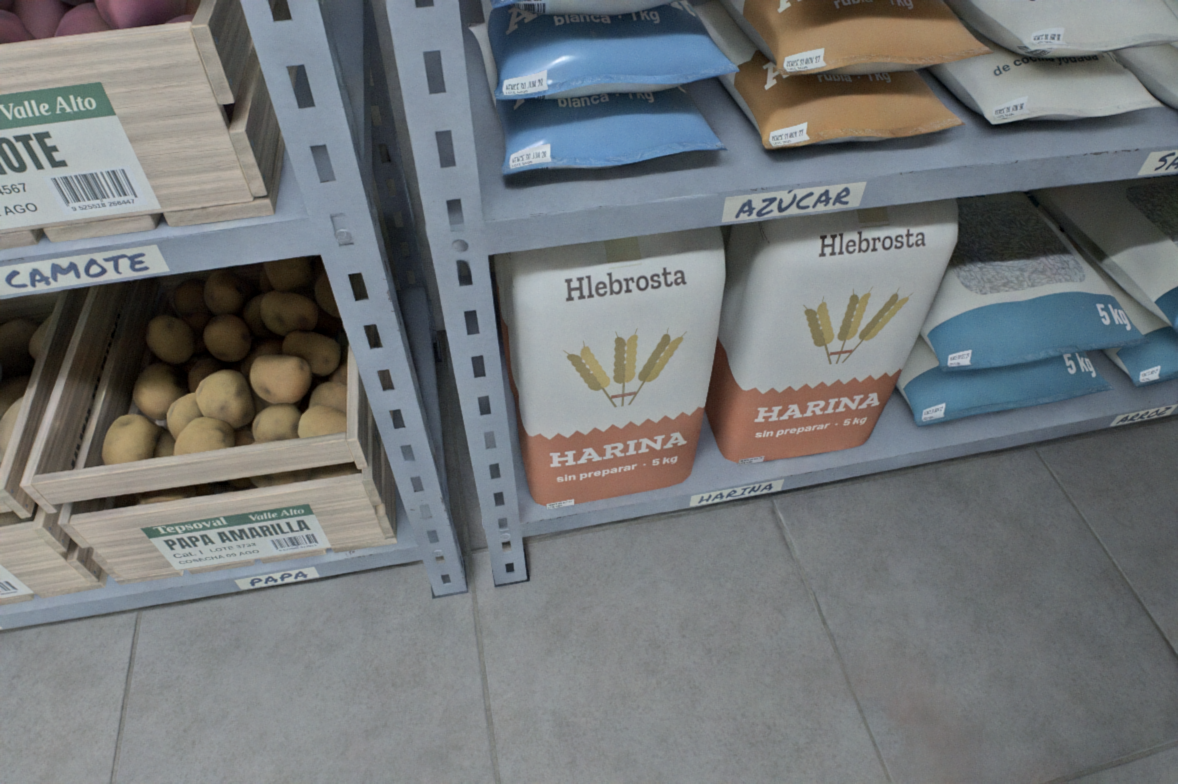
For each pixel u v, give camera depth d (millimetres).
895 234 649
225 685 824
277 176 502
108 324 809
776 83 551
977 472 1016
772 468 863
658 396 715
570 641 862
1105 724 795
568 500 816
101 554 724
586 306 612
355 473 767
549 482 789
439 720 802
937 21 508
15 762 763
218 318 830
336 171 458
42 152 420
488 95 625
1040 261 842
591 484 806
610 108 520
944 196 581
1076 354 892
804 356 735
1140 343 826
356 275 809
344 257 507
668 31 484
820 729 797
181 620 873
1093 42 534
